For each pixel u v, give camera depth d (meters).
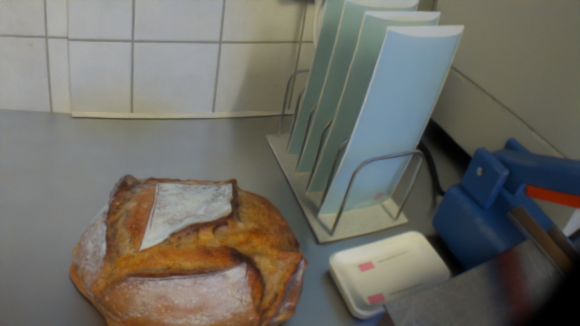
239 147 0.480
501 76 0.373
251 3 0.505
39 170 0.415
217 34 0.512
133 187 0.326
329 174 0.353
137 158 0.452
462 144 0.425
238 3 0.503
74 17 0.489
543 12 0.314
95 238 0.275
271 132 0.511
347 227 0.341
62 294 0.267
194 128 0.516
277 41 0.522
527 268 0.183
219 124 0.527
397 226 0.338
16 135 0.470
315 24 0.481
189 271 0.231
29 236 0.323
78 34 0.495
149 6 0.494
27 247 0.310
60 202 0.372
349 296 0.250
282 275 0.243
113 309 0.227
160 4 0.494
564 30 0.283
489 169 0.270
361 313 0.232
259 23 0.513
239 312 0.220
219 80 0.530
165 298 0.222
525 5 0.342
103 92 0.519
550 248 0.190
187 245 0.249
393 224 0.337
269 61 0.529
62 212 0.359
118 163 0.441
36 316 0.241
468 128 0.419
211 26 0.508
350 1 0.346
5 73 0.509
